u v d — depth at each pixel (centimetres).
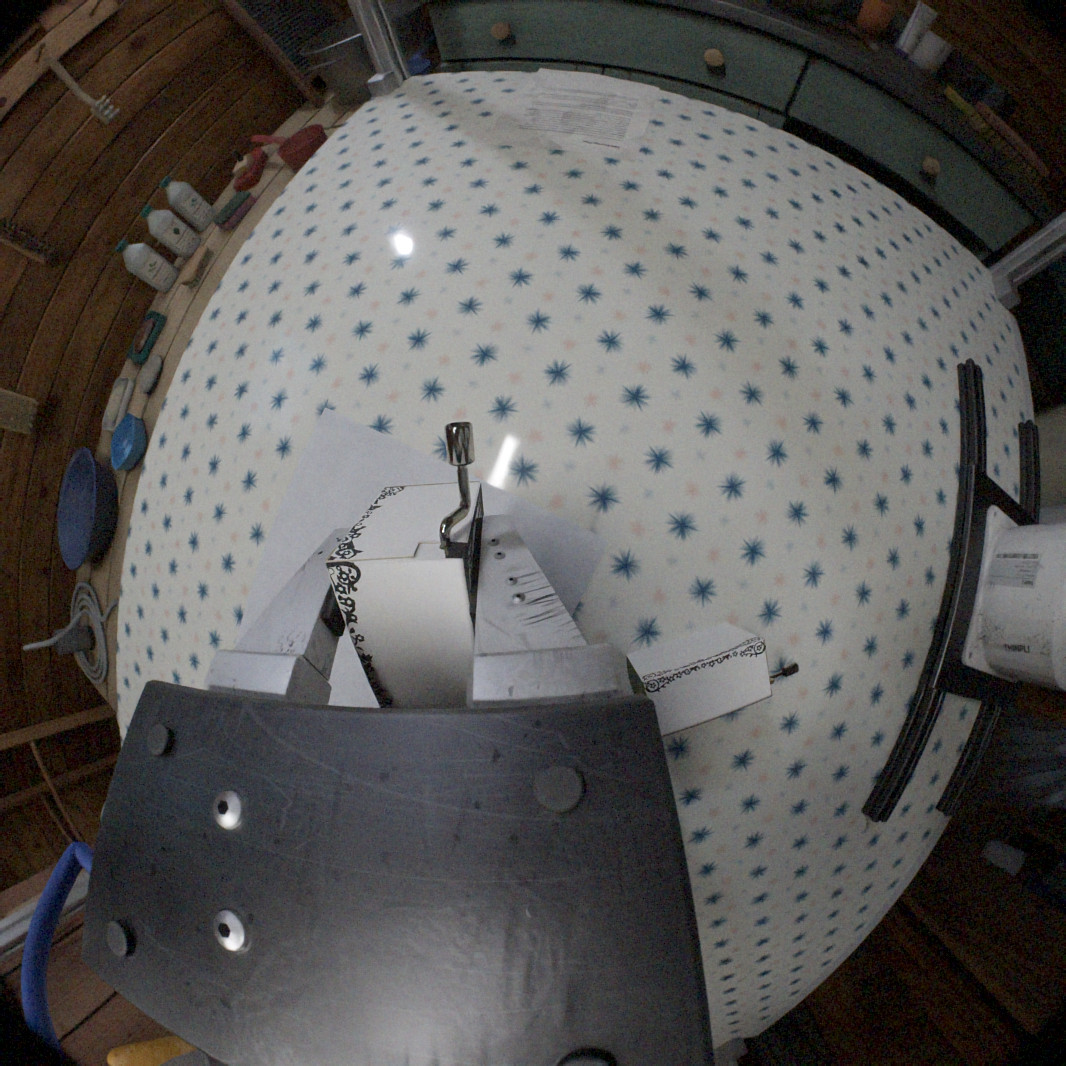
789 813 19.6
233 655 6.9
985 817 71.3
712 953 18.7
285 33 30.2
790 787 19.8
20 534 34.0
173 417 24.9
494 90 25.5
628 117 24.1
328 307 24.2
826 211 22.3
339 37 39.5
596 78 24.9
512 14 26.7
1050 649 9.5
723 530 21.4
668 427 22.0
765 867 19.3
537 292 23.1
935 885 57.5
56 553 44.8
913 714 18.7
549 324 22.9
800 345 21.8
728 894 19.4
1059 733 67.1
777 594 20.9
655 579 21.5
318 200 25.5
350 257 24.5
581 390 22.5
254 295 25.0
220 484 23.9
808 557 20.9
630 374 22.4
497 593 8.4
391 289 23.9
